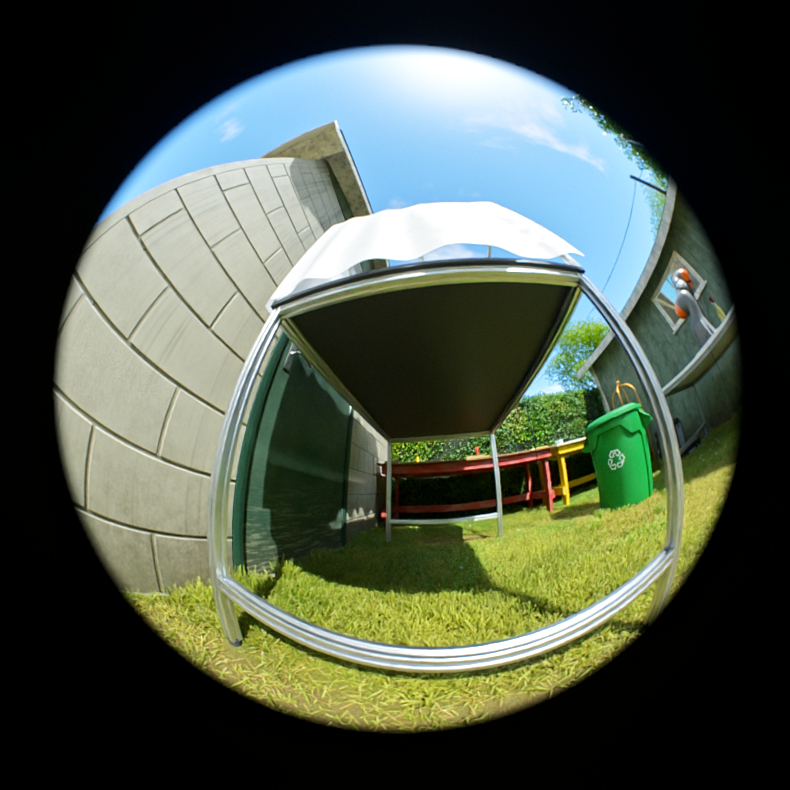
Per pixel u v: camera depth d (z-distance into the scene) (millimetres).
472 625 223
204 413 386
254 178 361
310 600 318
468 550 908
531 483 2179
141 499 116
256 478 563
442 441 2761
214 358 432
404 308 499
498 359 681
